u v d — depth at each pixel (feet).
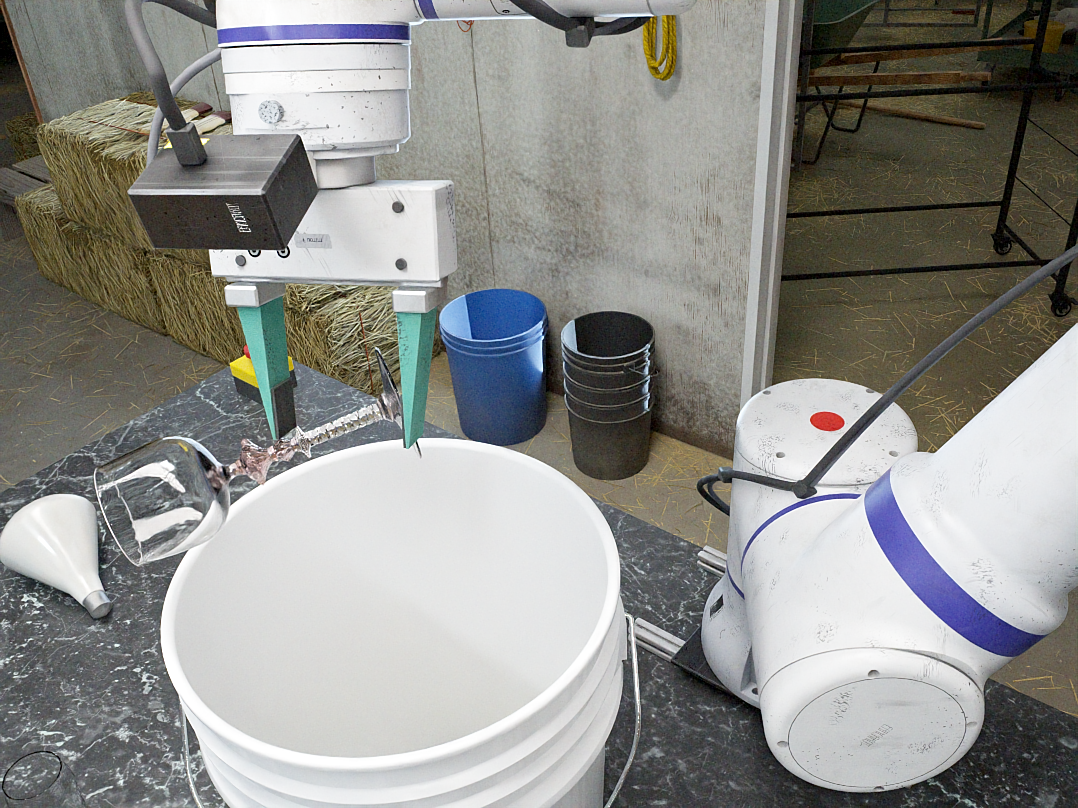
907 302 11.307
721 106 7.383
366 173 1.741
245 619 2.467
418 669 2.980
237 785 1.969
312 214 1.746
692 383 8.914
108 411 10.340
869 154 15.117
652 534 4.000
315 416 4.828
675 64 7.258
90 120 10.938
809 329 10.928
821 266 12.146
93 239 11.457
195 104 11.304
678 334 8.737
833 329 10.901
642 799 3.014
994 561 2.112
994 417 2.161
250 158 1.405
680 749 3.155
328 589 2.694
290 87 1.578
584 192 8.607
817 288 11.691
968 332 2.268
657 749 3.160
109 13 11.794
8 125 15.226
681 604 3.675
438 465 2.586
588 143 8.320
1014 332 10.651
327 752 2.905
